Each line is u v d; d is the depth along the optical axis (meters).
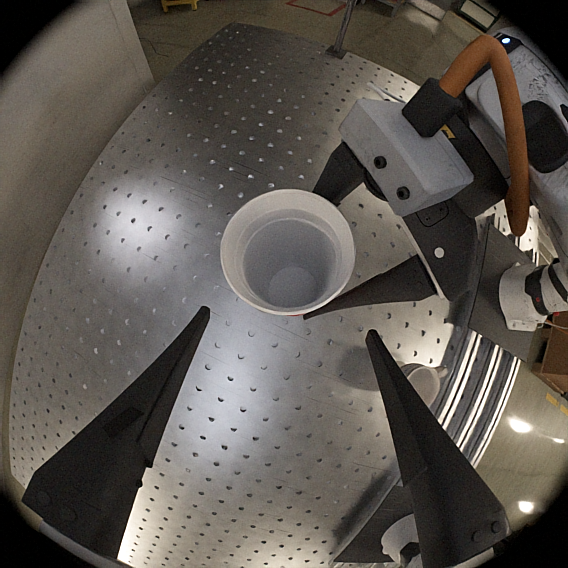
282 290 0.266
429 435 0.073
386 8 1.781
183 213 0.570
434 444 0.069
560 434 1.279
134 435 0.061
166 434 0.505
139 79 1.165
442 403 0.526
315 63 0.661
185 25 1.516
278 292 0.266
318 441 0.526
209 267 0.559
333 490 0.511
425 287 0.149
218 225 0.572
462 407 0.556
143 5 1.588
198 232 0.567
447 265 0.133
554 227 0.053
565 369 0.995
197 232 0.567
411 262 0.152
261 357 0.543
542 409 1.295
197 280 0.566
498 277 0.559
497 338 0.538
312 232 0.203
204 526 0.473
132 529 0.447
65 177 1.110
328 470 0.518
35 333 0.503
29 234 1.023
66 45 0.545
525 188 0.055
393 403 0.095
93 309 0.527
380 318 0.570
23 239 0.989
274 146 0.606
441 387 0.559
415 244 0.151
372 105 0.067
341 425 0.534
